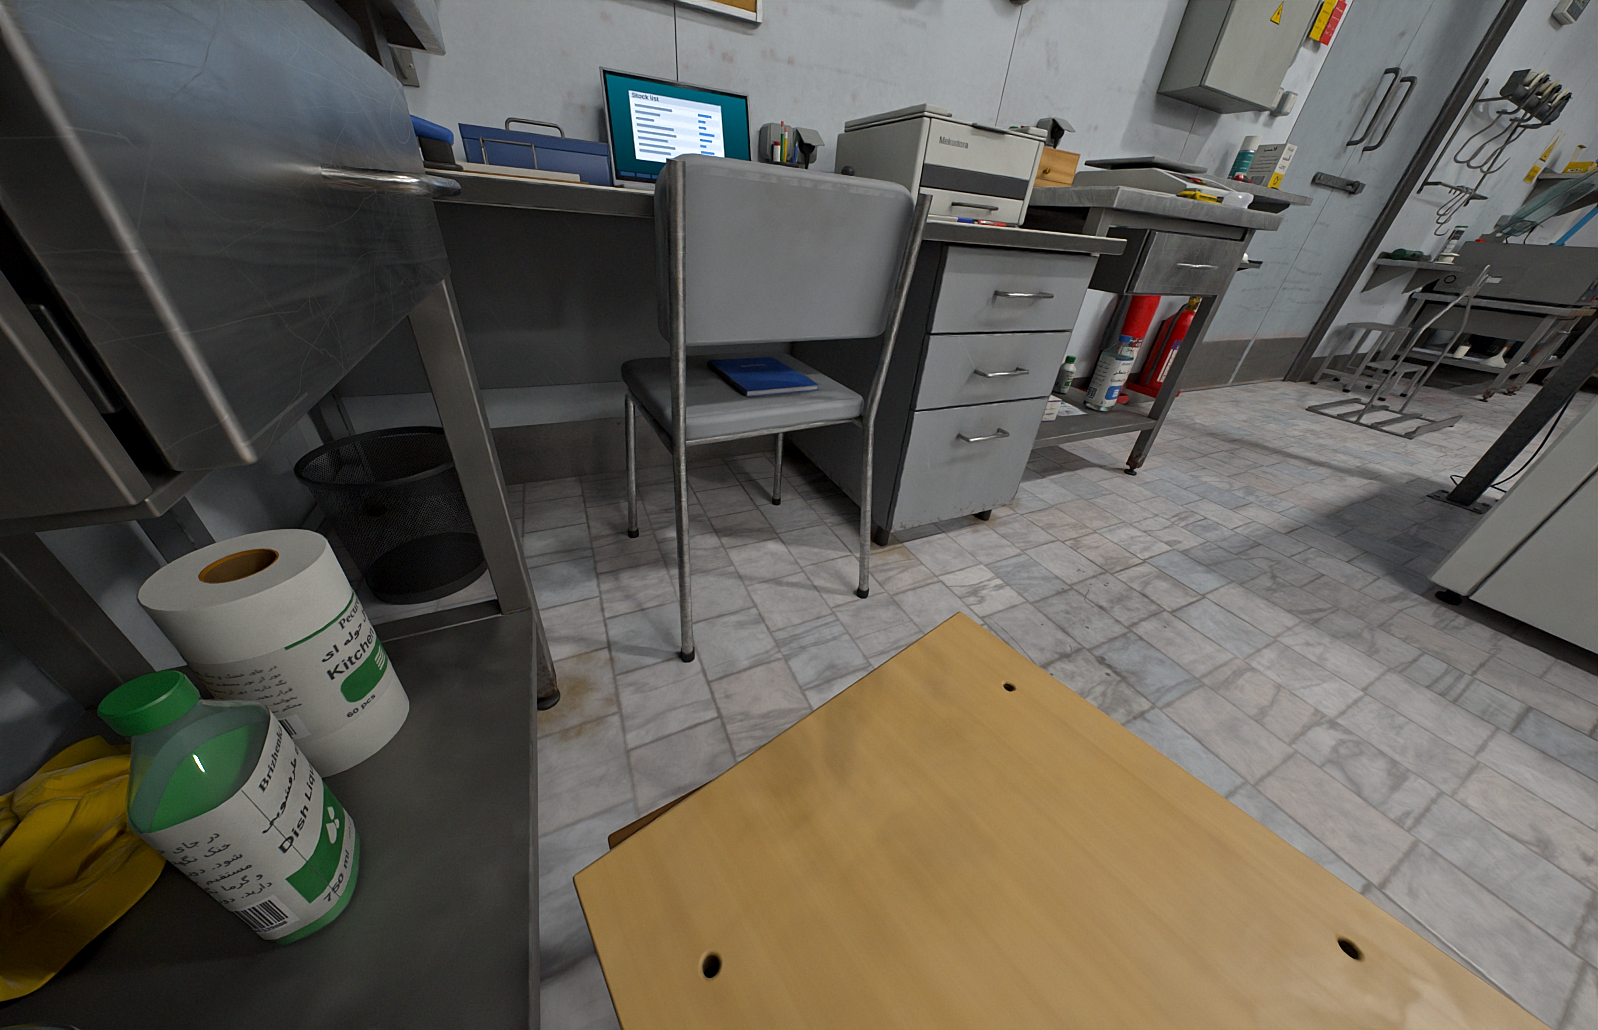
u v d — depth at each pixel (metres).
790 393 0.894
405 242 0.318
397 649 0.608
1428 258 3.086
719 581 1.096
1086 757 0.285
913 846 0.237
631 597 1.029
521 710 0.550
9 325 0.098
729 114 1.117
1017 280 0.978
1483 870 0.687
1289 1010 0.196
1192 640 1.049
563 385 1.318
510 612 0.674
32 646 0.469
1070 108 1.587
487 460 0.568
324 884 0.364
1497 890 0.666
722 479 1.513
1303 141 2.267
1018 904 0.220
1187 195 1.170
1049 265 0.996
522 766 0.496
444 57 0.940
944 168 1.035
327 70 0.235
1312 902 0.229
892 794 0.258
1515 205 3.581
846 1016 0.184
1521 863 0.700
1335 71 2.134
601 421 1.408
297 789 0.349
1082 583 1.195
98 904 0.378
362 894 0.397
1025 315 1.034
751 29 1.126
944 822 0.248
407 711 0.534
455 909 0.394
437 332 0.489
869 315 0.800
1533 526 1.084
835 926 0.208
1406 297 3.518
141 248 0.108
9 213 0.097
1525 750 0.870
